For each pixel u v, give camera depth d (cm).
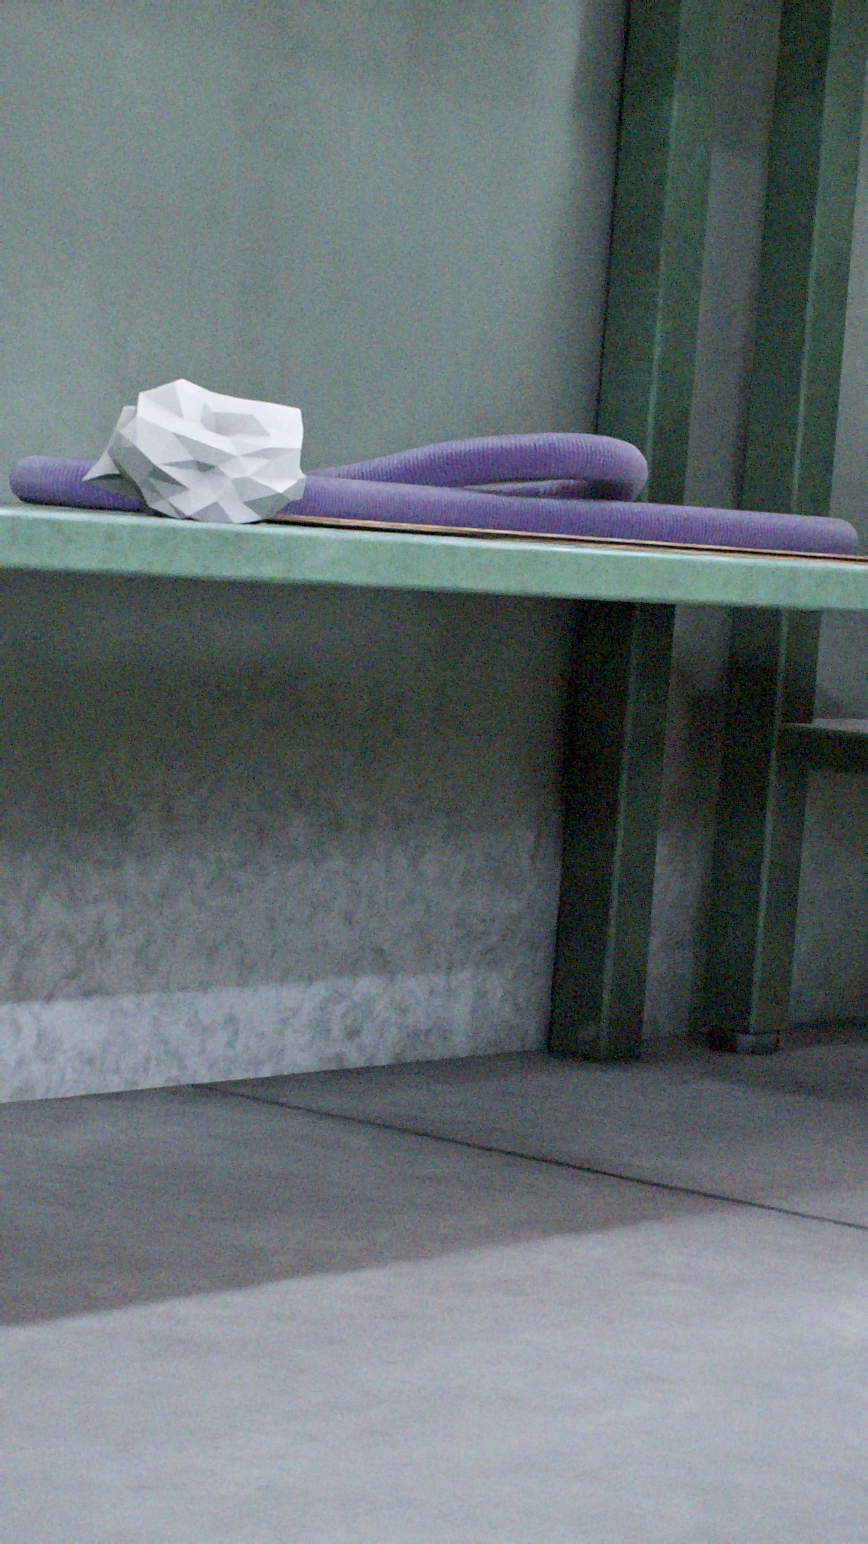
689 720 230.4
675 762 229.7
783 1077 217.6
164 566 128.8
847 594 161.3
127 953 194.0
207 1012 199.2
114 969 193.4
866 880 247.4
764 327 224.9
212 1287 147.8
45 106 183.9
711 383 228.7
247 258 196.0
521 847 218.8
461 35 207.5
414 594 209.1
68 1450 121.1
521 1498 119.3
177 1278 149.0
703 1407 133.6
